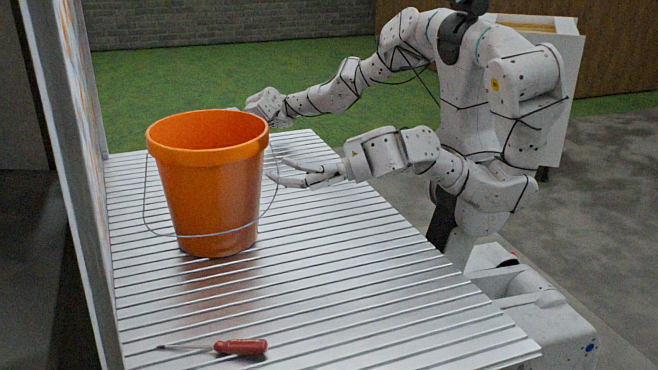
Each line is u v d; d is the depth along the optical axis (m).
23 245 0.967
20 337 0.766
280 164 1.722
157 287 1.156
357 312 1.097
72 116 0.546
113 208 1.461
